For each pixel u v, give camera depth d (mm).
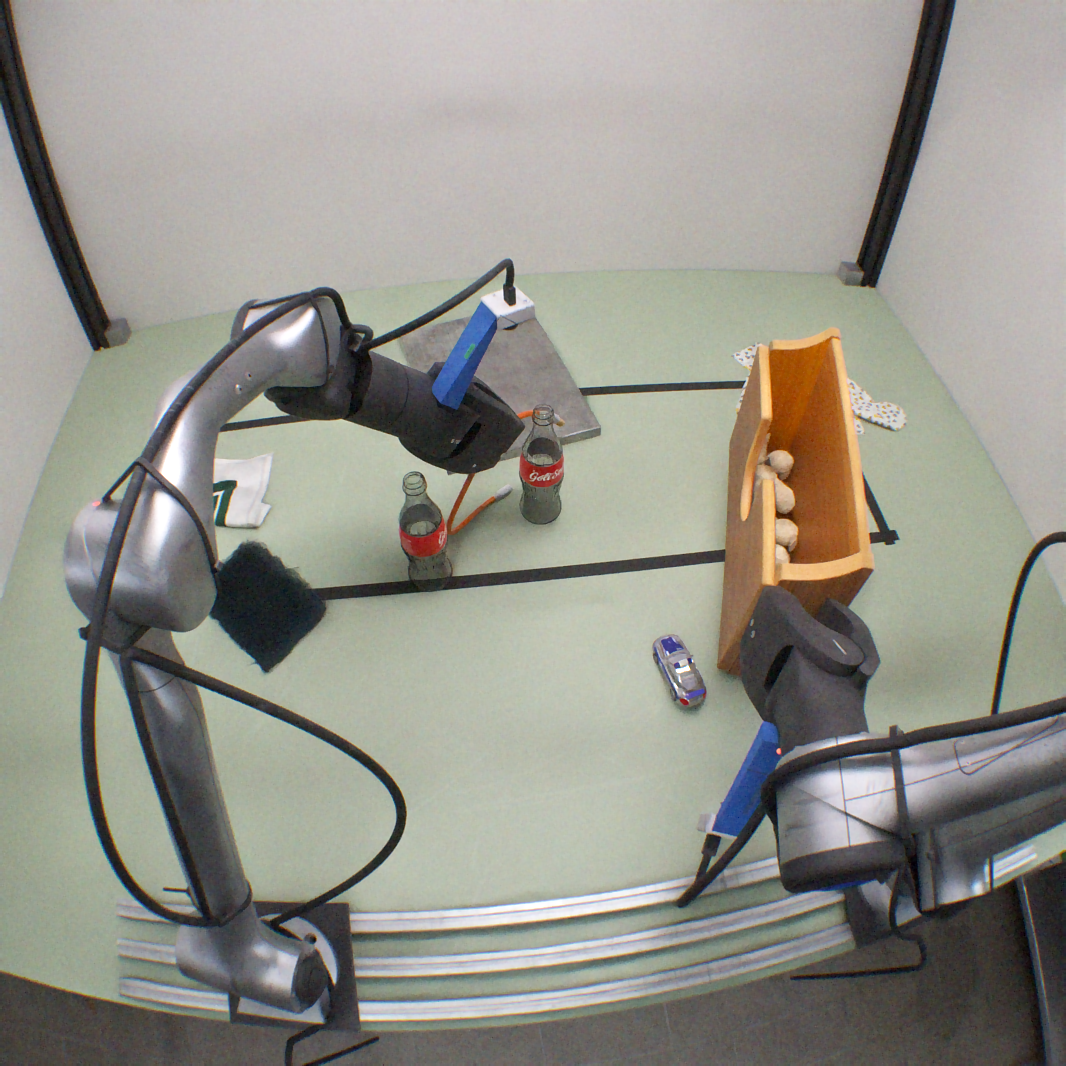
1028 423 842
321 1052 1135
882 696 721
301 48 775
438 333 1053
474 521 862
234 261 1056
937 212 961
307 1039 1151
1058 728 222
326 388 525
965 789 246
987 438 952
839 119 952
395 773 672
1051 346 760
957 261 942
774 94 917
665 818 647
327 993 497
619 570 822
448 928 561
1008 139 723
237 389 380
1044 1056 975
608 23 810
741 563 703
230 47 742
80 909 540
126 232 950
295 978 415
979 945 1230
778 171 1043
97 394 1014
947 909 449
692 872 613
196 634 757
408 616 782
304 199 990
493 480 901
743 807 486
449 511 870
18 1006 1035
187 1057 1071
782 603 513
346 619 777
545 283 1167
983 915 1279
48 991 1091
